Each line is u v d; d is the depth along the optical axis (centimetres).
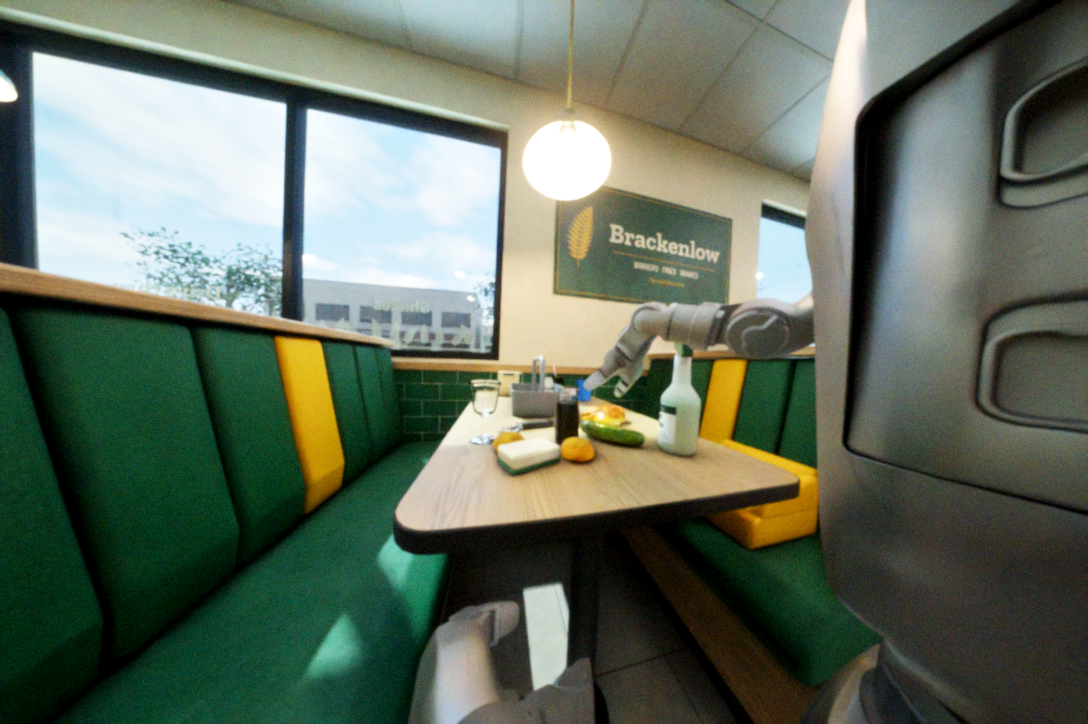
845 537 8.5
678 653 68.2
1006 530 5.0
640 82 129.4
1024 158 5.2
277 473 53.1
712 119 147.2
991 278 5.1
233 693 27.9
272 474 51.9
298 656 32.1
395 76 117.8
